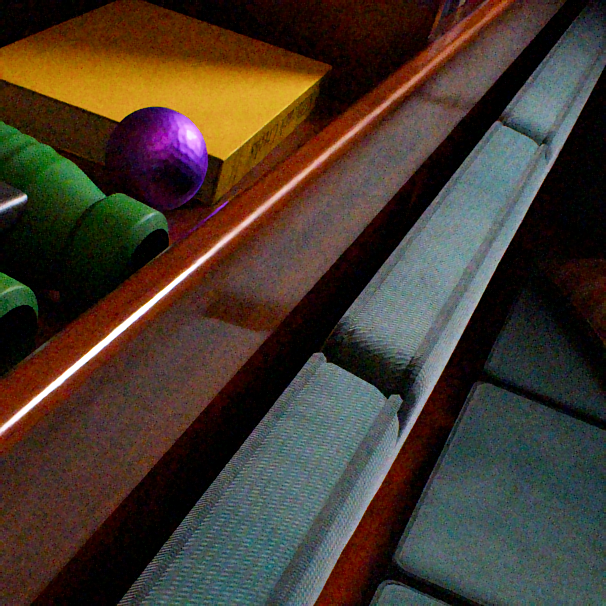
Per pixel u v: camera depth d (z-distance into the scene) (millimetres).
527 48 1452
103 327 321
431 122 704
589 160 2000
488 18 776
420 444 1596
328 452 501
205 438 618
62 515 332
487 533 1280
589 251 2119
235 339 447
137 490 529
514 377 1609
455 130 1099
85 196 409
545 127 1000
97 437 334
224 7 718
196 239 382
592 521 1352
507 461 1414
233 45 677
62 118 541
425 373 604
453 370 1797
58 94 542
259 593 418
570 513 1354
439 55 660
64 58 586
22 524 303
